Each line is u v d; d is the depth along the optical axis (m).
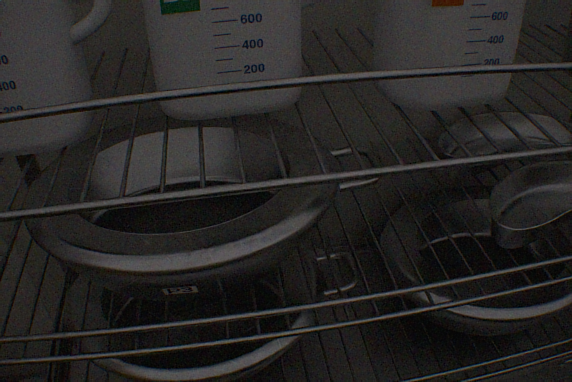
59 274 0.745
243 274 0.430
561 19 0.616
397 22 0.362
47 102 0.337
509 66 0.302
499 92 0.399
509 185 0.549
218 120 0.569
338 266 0.726
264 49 0.361
